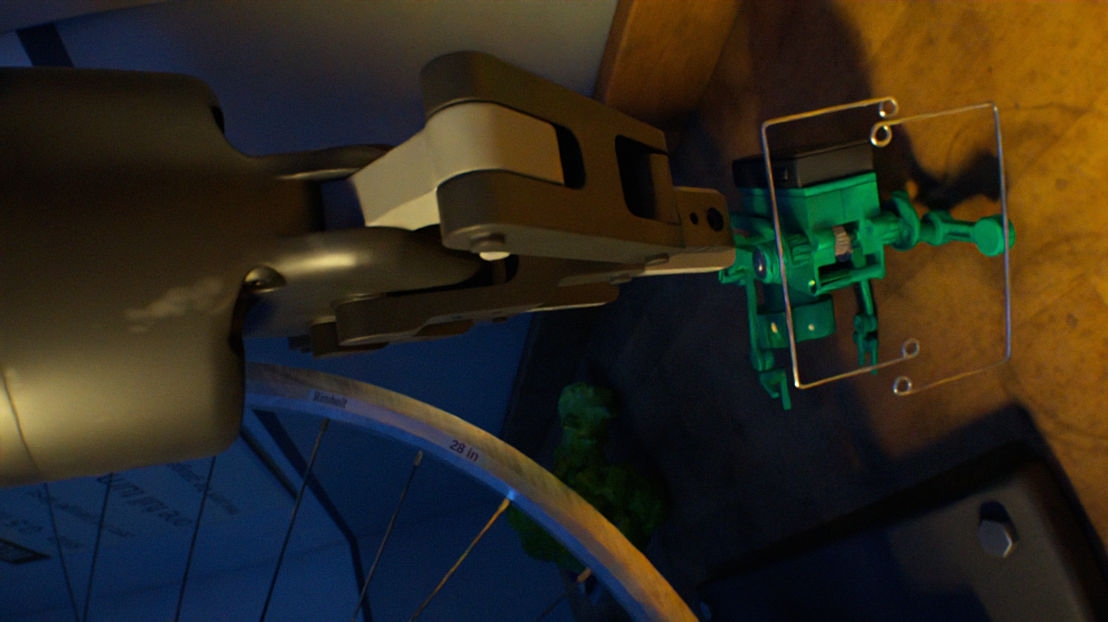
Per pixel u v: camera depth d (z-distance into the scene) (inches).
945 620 9.03
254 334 5.55
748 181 9.98
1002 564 7.88
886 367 10.57
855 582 11.09
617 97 13.46
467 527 49.91
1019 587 7.62
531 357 24.74
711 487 17.65
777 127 12.07
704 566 19.01
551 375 27.24
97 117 3.10
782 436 13.95
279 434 25.66
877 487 11.27
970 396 8.95
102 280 2.95
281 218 3.47
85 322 2.94
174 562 38.63
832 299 10.67
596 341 24.31
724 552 17.60
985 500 8.07
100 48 9.47
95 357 3.02
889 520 10.17
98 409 3.16
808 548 12.63
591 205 3.53
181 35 9.85
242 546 39.87
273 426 24.78
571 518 12.27
